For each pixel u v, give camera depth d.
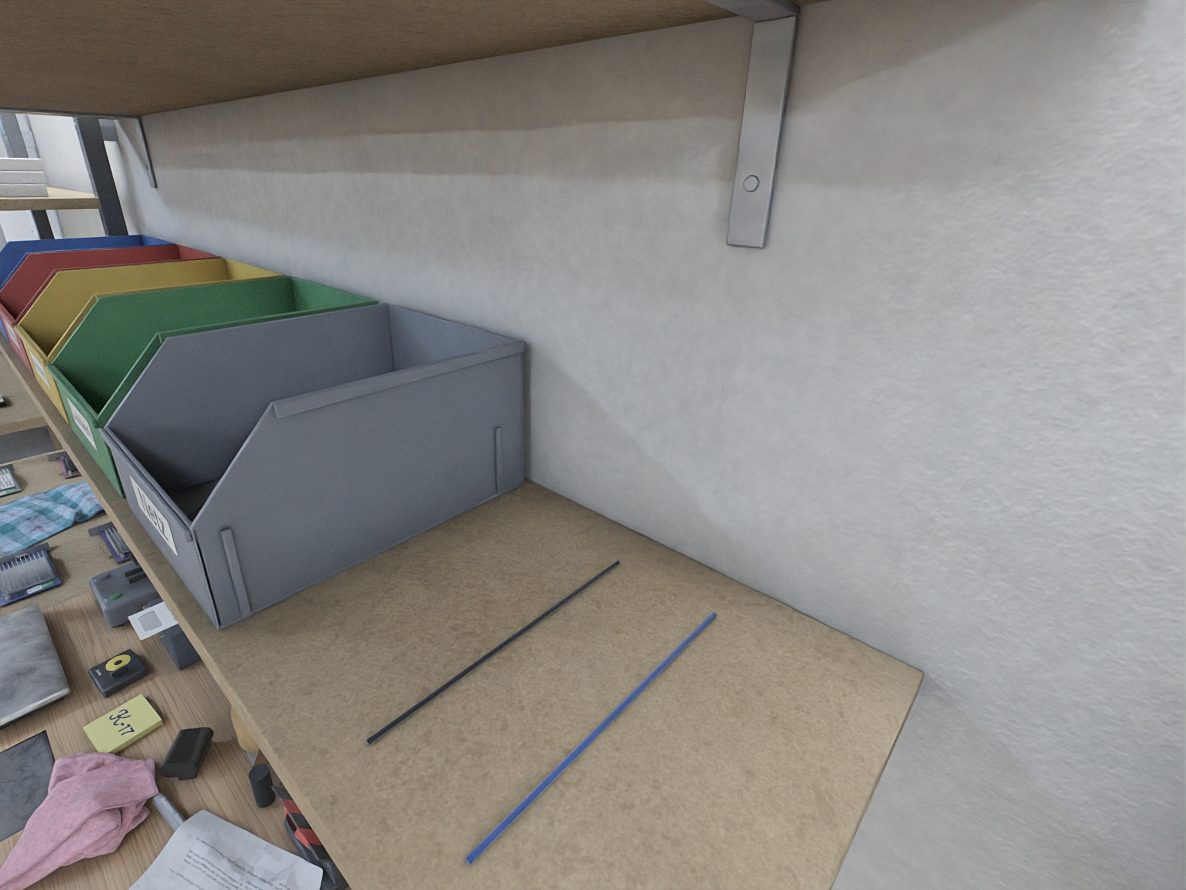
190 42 0.354
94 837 0.697
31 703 0.870
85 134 0.969
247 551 0.316
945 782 0.310
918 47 0.231
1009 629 0.268
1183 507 0.216
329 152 0.552
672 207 0.324
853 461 0.295
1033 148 0.217
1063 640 0.254
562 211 0.379
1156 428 0.215
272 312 0.652
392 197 0.503
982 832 0.303
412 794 0.236
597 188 0.355
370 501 0.366
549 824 0.226
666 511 0.390
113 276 0.698
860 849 0.359
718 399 0.339
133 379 0.424
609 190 0.349
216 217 0.795
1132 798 0.253
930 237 0.246
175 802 0.768
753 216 0.290
